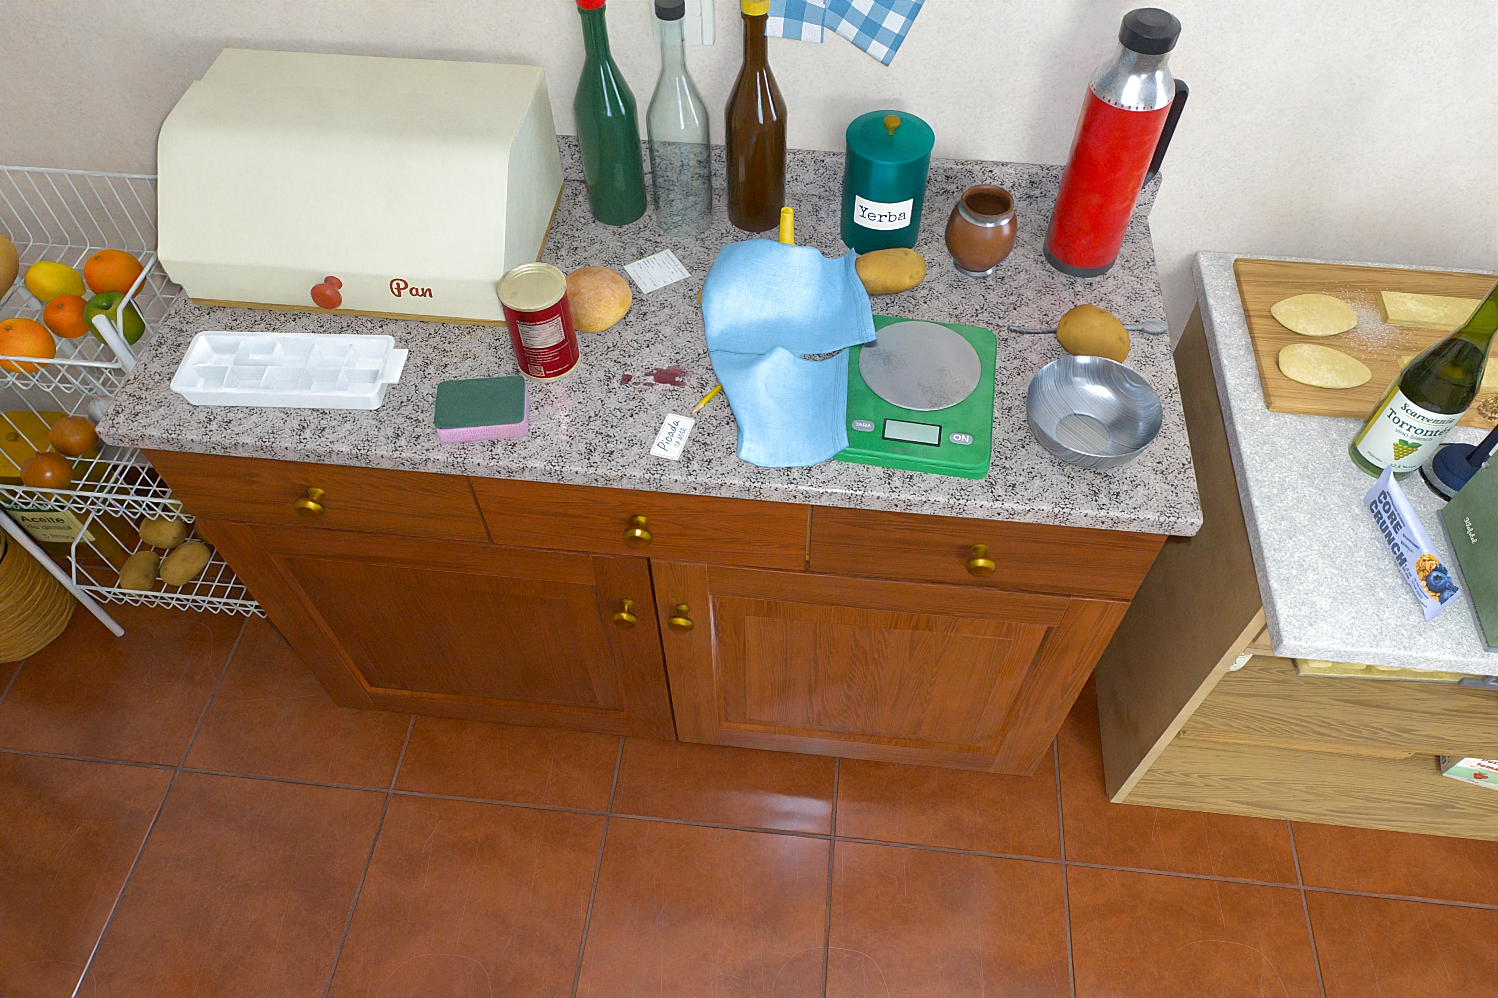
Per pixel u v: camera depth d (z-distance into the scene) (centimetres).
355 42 127.6
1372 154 125.1
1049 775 178.0
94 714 185.6
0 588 179.2
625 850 170.8
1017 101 124.5
